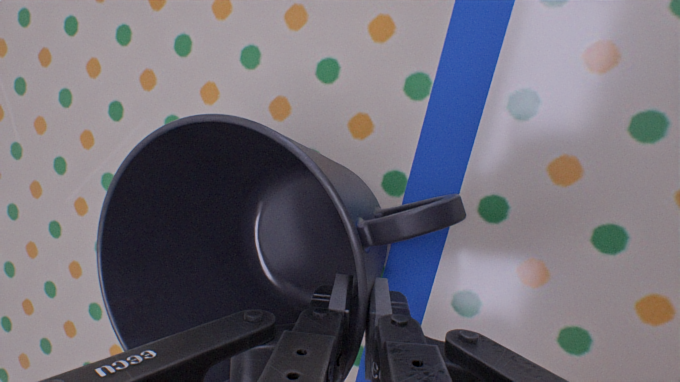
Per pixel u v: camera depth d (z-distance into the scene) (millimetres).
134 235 183
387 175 216
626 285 182
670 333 178
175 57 258
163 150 165
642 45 171
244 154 193
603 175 181
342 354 127
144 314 183
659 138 172
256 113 241
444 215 127
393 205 217
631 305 182
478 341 109
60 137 303
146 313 184
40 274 328
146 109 271
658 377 181
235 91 245
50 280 324
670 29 167
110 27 275
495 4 189
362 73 215
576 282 189
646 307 180
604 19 175
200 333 103
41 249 324
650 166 174
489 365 98
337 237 222
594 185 182
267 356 109
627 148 176
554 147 186
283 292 236
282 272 237
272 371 80
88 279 308
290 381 77
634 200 177
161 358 90
